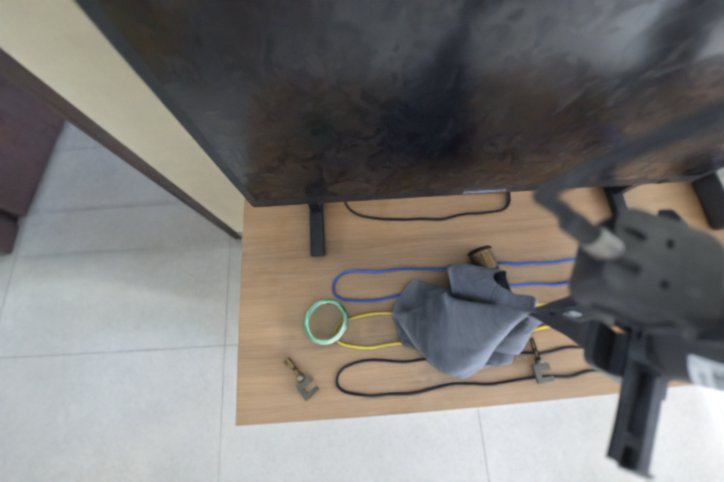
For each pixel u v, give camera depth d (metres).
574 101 0.248
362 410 0.396
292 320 0.430
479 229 0.472
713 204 0.464
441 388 0.404
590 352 0.169
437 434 0.863
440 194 0.425
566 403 0.887
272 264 0.455
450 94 0.232
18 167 1.026
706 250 0.115
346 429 0.868
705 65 0.215
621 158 0.088
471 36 0.184
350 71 0.204
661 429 0.863
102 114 0.414
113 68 0.344
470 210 0.482
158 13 0.157
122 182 1.108
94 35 0.303
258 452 0.849
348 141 0.284
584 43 0.192
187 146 0.503
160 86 0.205
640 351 0.148
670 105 0.259
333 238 0.467
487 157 0.331
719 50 0.202
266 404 0.398
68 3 0.271
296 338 0.423
